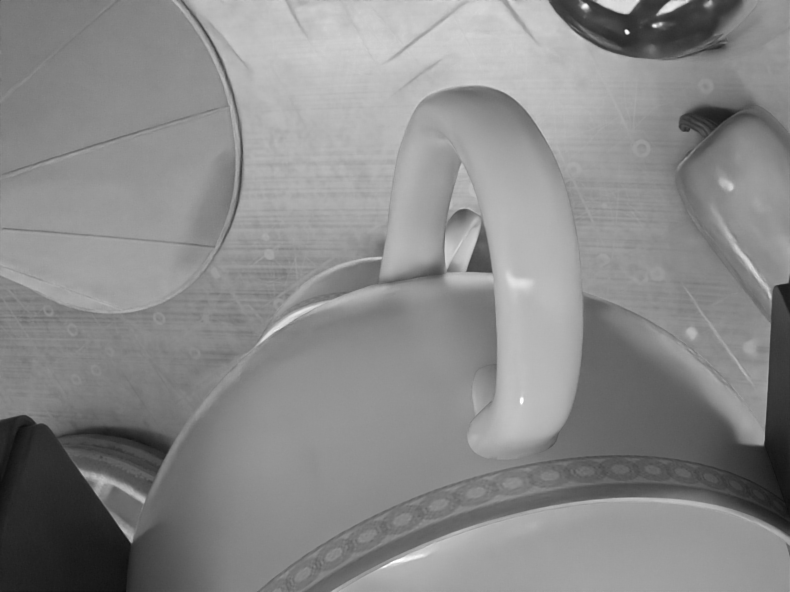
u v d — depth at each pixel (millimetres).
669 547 171
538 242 79
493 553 189
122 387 447
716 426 111
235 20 338
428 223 120
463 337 109
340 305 123
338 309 122
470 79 329
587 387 105
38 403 467
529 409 88
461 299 115
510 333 82
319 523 100
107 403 454
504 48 320
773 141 285
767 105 306
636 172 331
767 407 113
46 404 465
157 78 337
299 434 106
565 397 88
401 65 332
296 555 100
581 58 315
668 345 119
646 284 353
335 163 360
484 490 97
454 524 95
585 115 325
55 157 324
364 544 97
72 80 322
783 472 110
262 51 342
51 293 397
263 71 347
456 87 89
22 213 327
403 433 102
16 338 448
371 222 369
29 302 435
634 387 108
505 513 96
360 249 377
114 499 438
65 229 343
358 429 103
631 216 340
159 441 458
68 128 324
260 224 382
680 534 168
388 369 107
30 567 103
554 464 98
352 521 98
